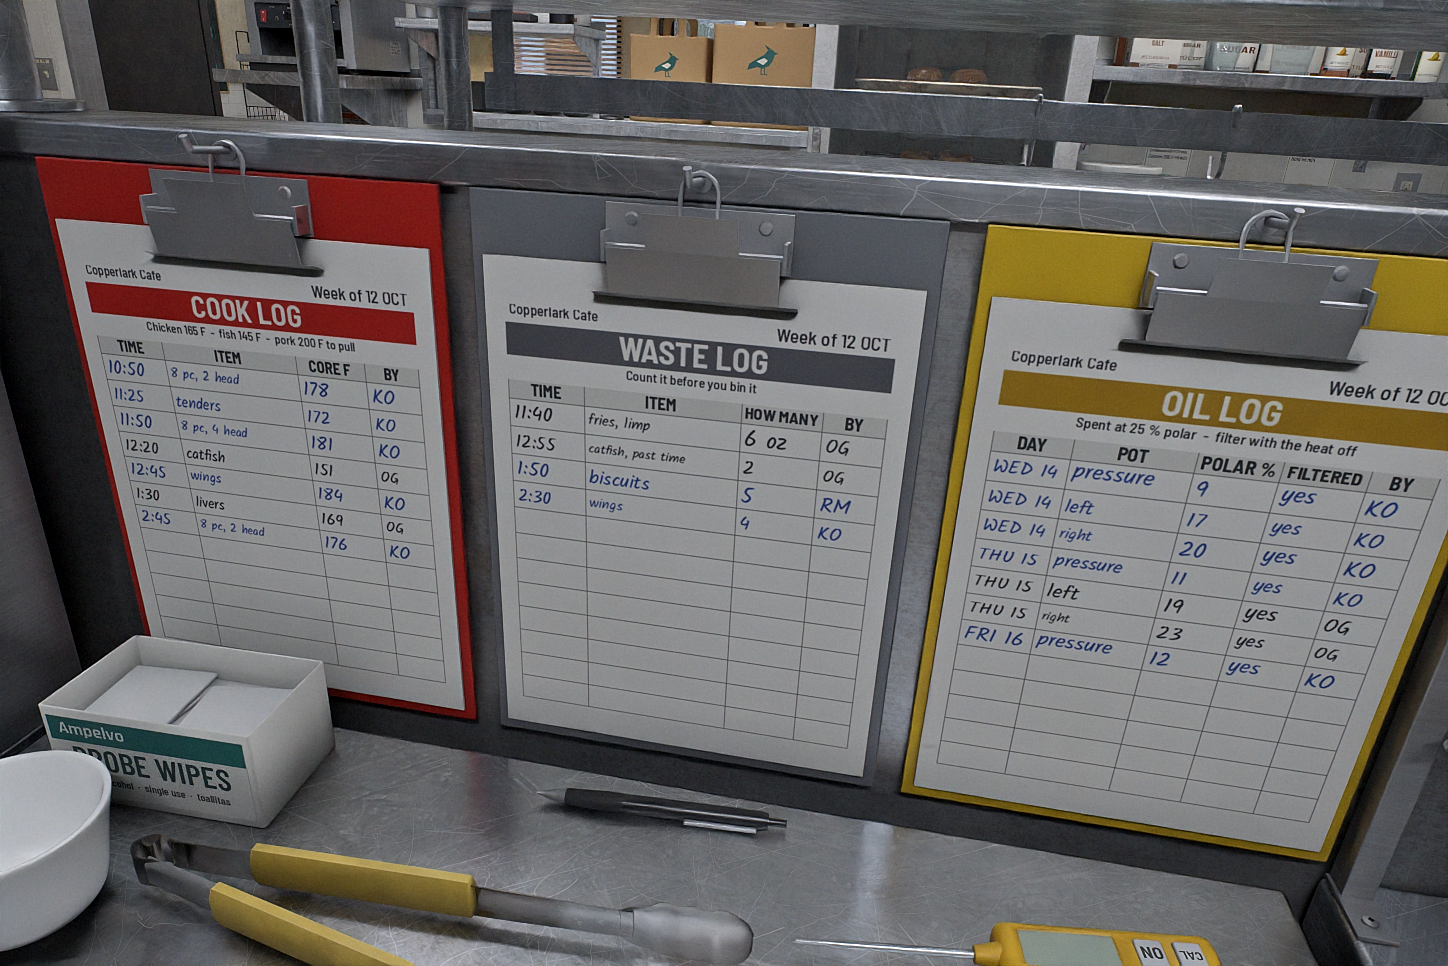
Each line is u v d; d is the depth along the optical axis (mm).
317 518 535
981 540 462
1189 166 2914
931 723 508
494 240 453
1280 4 473
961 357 440
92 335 516
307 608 562
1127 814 507
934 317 427
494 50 803
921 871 483
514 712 562
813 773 539
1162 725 482
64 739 484
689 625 514
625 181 433
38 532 550
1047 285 412
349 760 539
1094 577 458
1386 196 427
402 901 437
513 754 590
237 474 534
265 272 481
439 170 448
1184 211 393
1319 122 710
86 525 585
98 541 589
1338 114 2784
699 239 418
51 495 581
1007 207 406
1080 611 466
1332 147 714
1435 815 484
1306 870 512
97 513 580
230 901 415
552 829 497
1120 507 442
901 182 410
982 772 514
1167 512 438
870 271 424
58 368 543
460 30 786
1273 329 391
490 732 587
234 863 450
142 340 511
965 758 513
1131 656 470
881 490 462
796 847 494
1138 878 485
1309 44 689
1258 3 474
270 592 563
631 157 429
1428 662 439
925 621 498
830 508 471
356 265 470
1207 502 433
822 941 429
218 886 421
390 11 3080
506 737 586
